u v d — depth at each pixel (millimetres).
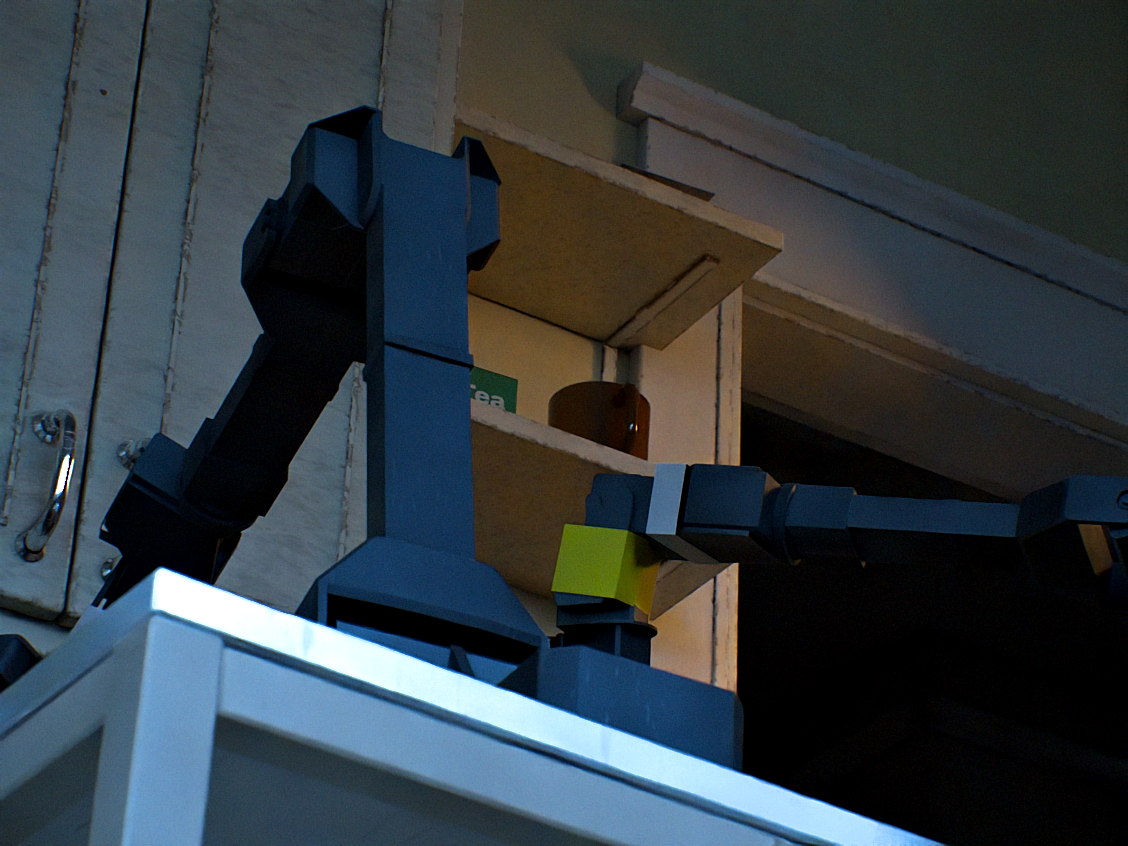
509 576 2574
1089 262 3082
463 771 982
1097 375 3051
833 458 4361
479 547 2537
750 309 2881
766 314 2887
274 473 1636
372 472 1356
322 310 1535
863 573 4625
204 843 1075
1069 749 4771
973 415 3016
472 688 996
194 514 1649
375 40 2322
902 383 2974
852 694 4875
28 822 1010
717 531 1780
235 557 2061
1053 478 3106
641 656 1820
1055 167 3185
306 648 965
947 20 3195
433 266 1433
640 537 1823
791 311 2894
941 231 3015
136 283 2114
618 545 1815
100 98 2165
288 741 953
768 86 3013
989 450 3067
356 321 1542
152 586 945
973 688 4757
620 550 1813
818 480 4411
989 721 4707
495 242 1497
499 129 2519
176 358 2105
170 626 940
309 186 1467
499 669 1288
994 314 3011
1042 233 3061
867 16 3132
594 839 1003
